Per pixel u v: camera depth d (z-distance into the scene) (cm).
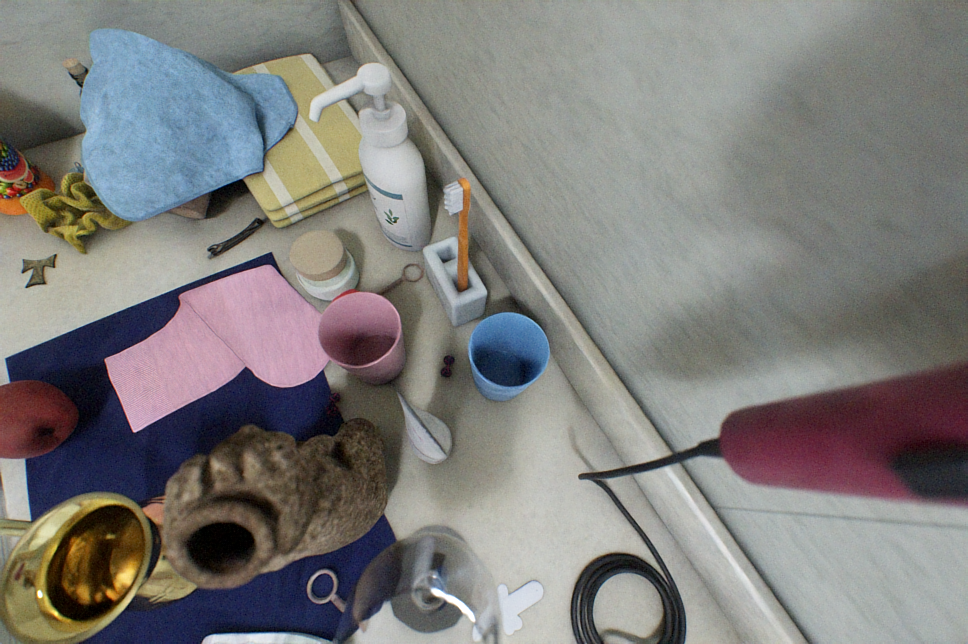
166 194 37.7
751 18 13.9
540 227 34.6
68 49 42.8
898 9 10.9
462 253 32.6
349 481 23.9
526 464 37.6
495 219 39.2
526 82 26.9
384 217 40.8
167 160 37.3
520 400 40.0
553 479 37.3
